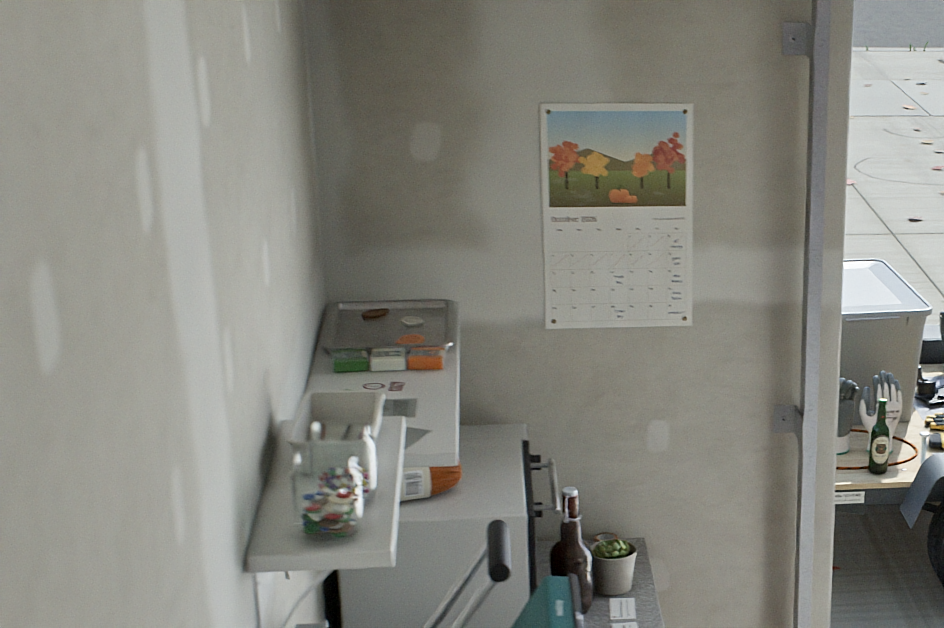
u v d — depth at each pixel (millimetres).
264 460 2353
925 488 5092
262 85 2492
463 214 3333
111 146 1464
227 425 2039
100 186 1417
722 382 3555
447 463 2667
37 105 1226
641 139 3340
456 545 3046
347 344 3087
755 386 3572
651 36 3276
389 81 3218
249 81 2353
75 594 1281
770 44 3323
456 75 3237
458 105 3257
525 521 3054
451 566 3059
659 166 3365
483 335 3427
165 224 1695
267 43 2569
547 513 3589
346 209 3289
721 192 3411
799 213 3455
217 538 1935
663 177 3375
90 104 1392
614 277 3429
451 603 2601
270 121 2569
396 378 2950
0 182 1125
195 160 1885
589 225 3382
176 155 1770
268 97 2556
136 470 1515
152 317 1614
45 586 1197
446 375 2972
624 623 3256
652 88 3312
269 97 2568
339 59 3188
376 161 3267
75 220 1326
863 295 5621
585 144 3324
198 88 1927
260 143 2444
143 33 1623
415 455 2653
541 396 3495
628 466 3584
